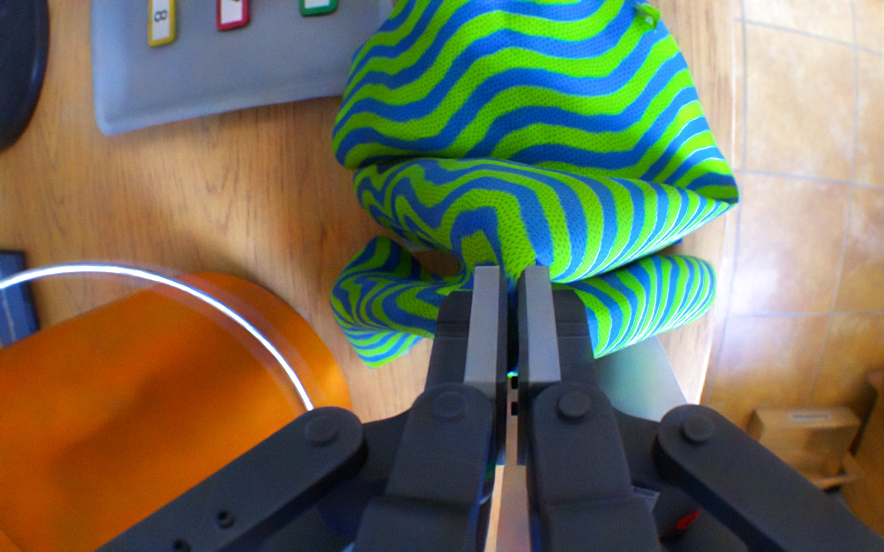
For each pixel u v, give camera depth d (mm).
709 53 239
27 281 364
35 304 376
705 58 240
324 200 301
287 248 314
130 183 319
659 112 188
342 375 327
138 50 285
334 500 73
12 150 330
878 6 736
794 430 1088
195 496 64
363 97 225
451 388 80
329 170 295
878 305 956
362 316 200
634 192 152
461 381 89
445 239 155
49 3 284
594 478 63
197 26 275
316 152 292
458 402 76
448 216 145
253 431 213
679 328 290
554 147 191
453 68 189
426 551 52
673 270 208
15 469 110
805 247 958
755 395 1086
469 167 159
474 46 184
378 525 55
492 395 84
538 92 185
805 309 1000
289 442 73
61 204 336
